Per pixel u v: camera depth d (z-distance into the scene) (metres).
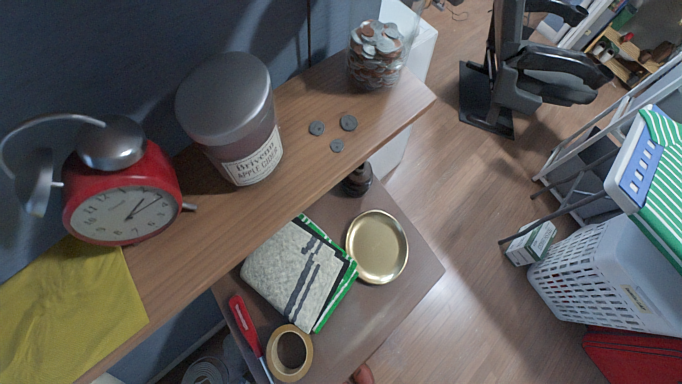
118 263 0.230
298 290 0.500
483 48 1.991
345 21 0.337
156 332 0.655
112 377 0.482
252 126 0.192
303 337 0.471
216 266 0.236
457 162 1.533
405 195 1.436
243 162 0.215
